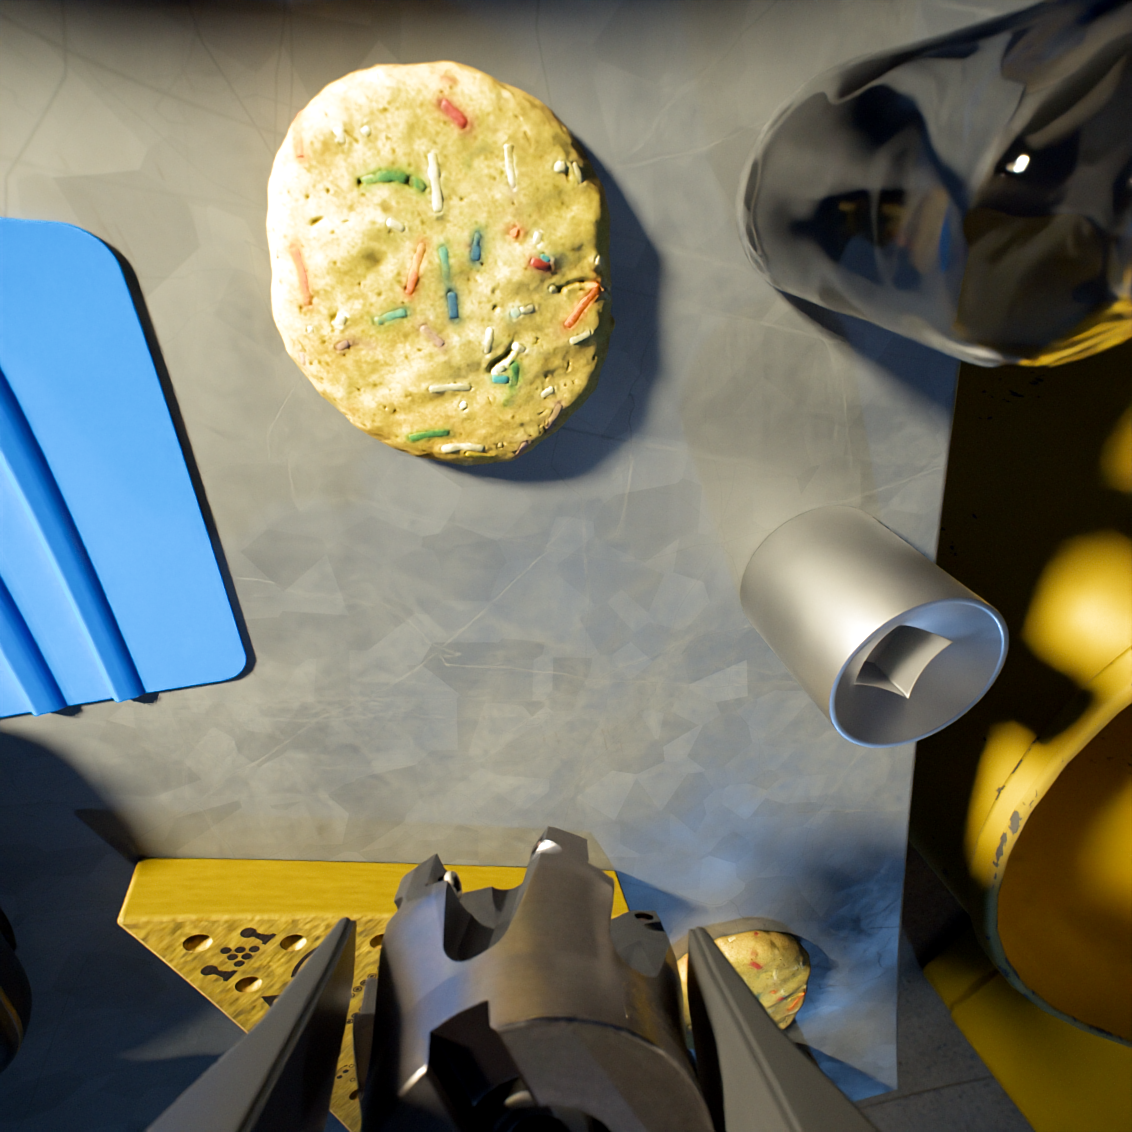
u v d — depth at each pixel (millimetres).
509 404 153
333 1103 258
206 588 171
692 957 134
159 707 186
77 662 173
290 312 137
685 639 212
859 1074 383
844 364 178
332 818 218
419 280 136
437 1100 106
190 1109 94
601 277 146
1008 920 483
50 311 137
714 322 166
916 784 410
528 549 185
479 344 144
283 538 170
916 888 1524
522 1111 115
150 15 122
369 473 166
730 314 166
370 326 139
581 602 198
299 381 153
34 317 137
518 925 122
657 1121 111
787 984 304
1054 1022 1479
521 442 159
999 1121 2107
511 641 199
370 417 149
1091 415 378
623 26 135
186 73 126
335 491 167
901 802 276
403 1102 105
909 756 263
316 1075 115
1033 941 477
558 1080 107
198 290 141
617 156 144
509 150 130
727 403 177
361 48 128
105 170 130
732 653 219
